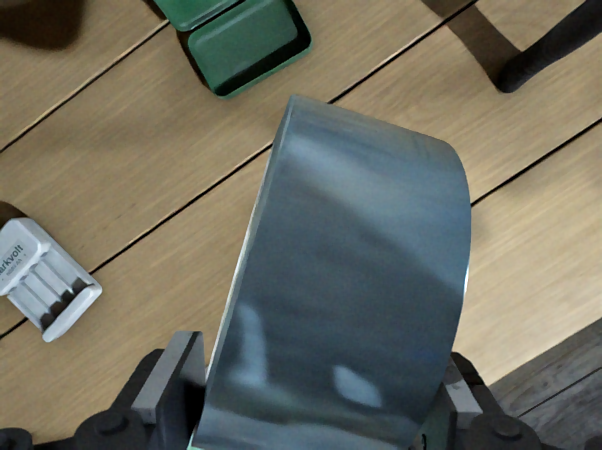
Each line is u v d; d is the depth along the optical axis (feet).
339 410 0.334
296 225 0.321
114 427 0.279
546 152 1.461
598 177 1.451
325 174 0.341
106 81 1.570
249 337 0.314
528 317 1.493
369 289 0.322
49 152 1.602
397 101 1.491
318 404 0.332
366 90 1.497
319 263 0.318
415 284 0.327
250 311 0.312
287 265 0.315
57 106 1.598
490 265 1.494
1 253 1.543
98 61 1.569
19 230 1.533
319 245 0.320
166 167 1.569
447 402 0.316
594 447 0.269
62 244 1.616
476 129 1.475
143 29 1.549
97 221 1.600
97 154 1.587
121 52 1.560
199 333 0.415
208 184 1.560
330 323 0.318
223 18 1.481
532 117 1.458
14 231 1.534
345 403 0.331
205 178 1.559
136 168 1.578
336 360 0.322
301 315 0.315
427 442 0.362
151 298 1.599
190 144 1.557
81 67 1.575
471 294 1.504
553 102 1.450
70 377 1.641
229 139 1.545
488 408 0.330
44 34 1.580
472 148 1.479
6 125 1.610
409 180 0.360
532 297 1.488
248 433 0.351
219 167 1.553
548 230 1.472
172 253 1.583
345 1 1.488
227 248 1.566
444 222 0.347
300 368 0.321
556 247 1.473
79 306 1.543
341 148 0.361
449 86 1.474
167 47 1.546
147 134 1.568
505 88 1.425
